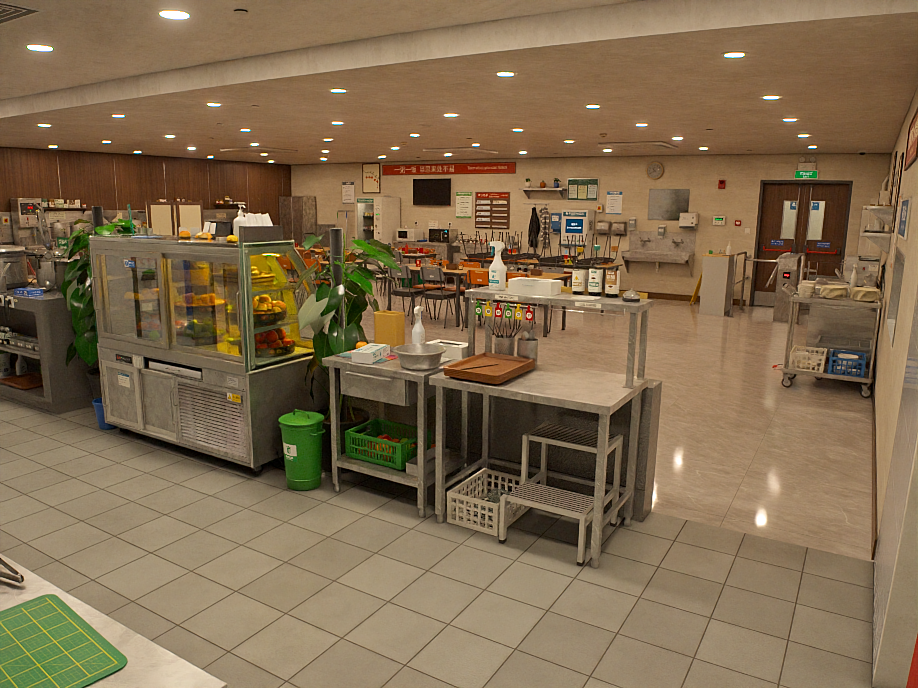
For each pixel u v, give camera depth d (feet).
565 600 9.480
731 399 19.588
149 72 18.942
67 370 17.457
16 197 36.962
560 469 12.535
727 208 38.108
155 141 33.849
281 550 10.752
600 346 26.819
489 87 17.777
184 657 8.116
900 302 12.977
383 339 13.349
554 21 12.824
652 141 31.411
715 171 38.094
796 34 11.555
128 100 20.136
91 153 40.352
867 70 14.248
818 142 29.733
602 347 26.634
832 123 23.153
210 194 48.208
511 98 19.572
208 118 24.643
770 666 8.061
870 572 10.178
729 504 12.604
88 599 9.253
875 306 19.212
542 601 9.452
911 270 11.124
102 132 29.301
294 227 53.525
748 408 18.715
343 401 13.923
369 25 13.954
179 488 13.009
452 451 13.741
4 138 31.435
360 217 49.444
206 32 14.492
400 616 9.064
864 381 19.687
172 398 14.498
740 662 8.143
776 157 36.336
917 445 7.033
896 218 18.254
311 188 53.754
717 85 16.717
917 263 10.072
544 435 11.400
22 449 14.849
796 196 36.598
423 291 32.014
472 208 46.589
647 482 11.820
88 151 40.136
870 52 12.615
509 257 36.320
